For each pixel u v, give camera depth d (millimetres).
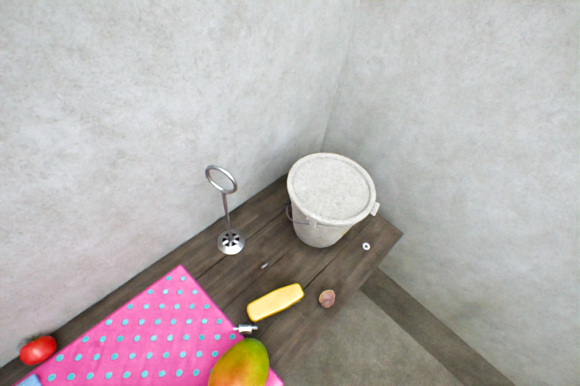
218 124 677
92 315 732
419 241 1149
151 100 510
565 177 683
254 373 625
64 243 564
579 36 541
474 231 944
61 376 650
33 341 633
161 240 799
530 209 780
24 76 361
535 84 625
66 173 479
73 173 488
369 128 1005
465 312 1197
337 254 959
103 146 498
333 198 806
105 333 713
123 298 768
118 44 416
